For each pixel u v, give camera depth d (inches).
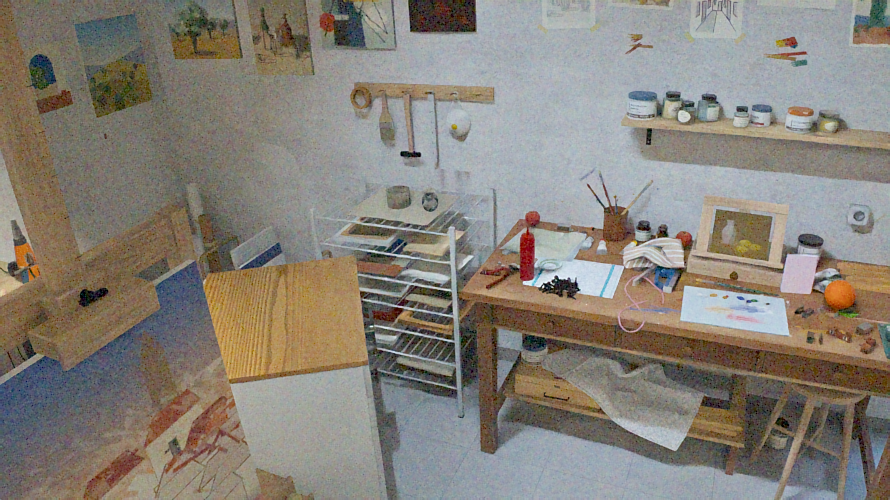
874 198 89.00
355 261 103.90
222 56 125.54
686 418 96.72
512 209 114.56
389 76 113.31
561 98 102.46
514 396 106.81
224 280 100.31
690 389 104.67
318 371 78.65
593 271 94.99
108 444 42.19
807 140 84.19
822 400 81.98
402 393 121.70
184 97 135.17
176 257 49.59
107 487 42.32
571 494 97.01
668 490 96.26
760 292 86.90
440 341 124.03
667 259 94.72
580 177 106.81
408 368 117.72
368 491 88.51
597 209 107.96
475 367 127.93
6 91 33.58
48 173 36.81
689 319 81.77
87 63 117.35
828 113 84.01
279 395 79.17
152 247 46.76
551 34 98.76
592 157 104.50
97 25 117.93
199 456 50.55
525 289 91.64
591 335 88.58
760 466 99.02
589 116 101.83
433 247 106.28
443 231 111.85
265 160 133.10
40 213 36.68
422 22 105.75
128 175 131.37
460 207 118.77
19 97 34.36
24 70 34.37
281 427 81.30
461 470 102.98
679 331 80.90
